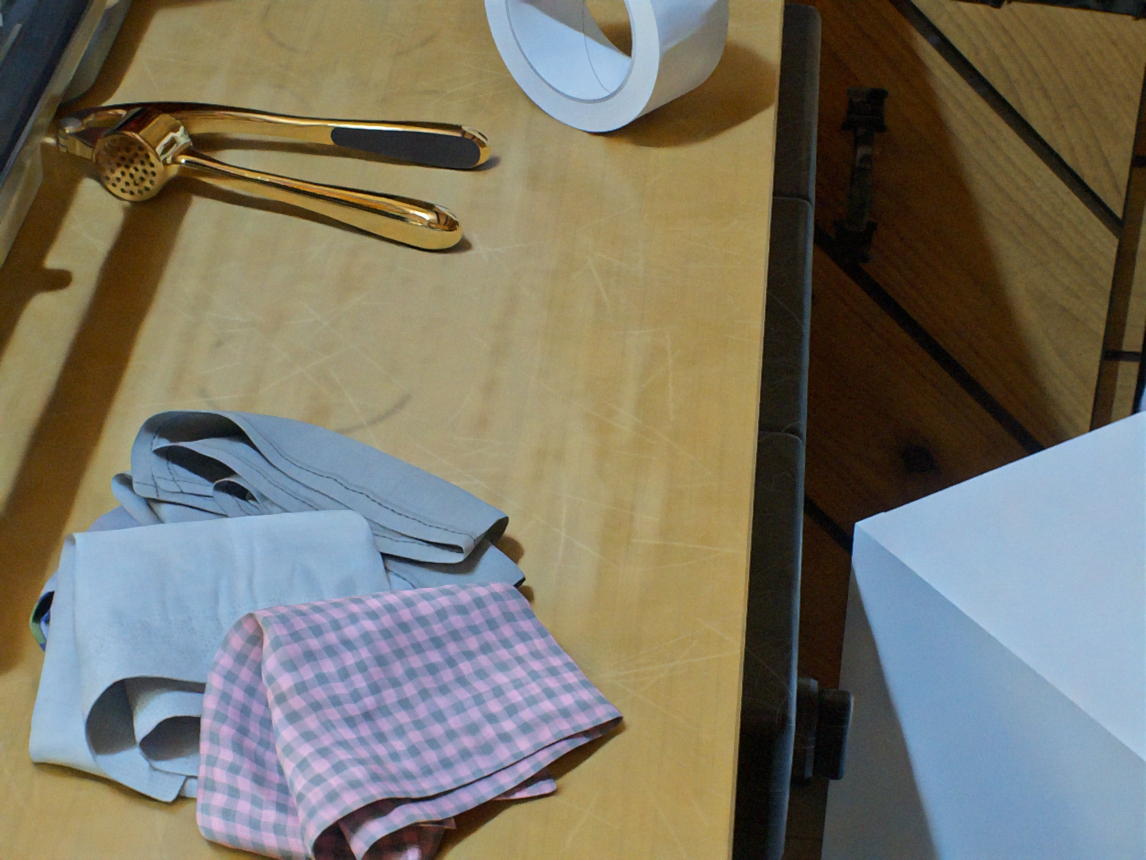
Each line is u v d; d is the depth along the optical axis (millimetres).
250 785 949
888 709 1271
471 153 1312
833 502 2105
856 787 1312
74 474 1120
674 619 1056
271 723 972
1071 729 1162
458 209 1291
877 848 1312
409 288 1236
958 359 2028
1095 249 1970
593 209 1295
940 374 2036
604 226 1283
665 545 1092
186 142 1289
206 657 988
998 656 1189
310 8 1449
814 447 2080
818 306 2014
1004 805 1217
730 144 1346
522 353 1197
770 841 1109
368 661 974
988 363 2028
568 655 1037
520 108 1369
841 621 2164
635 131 1354
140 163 1275
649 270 1253
